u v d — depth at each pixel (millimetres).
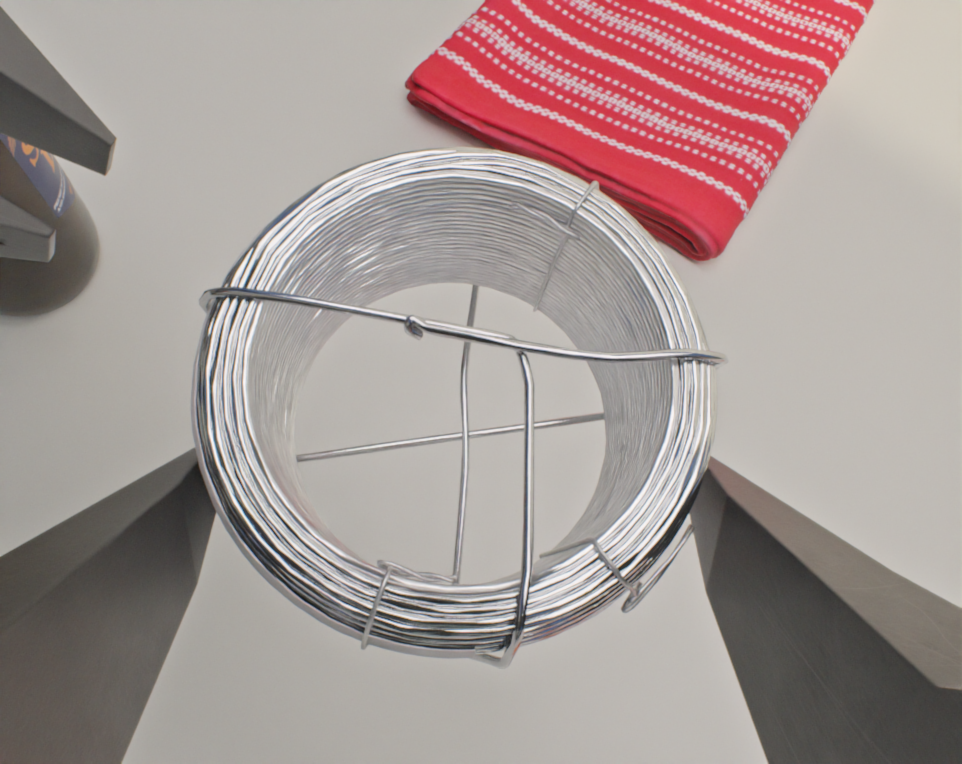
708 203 340
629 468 123
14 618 77
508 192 118
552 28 390
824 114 394
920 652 77
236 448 105
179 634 276
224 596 282
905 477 317
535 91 373
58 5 394
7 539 286
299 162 363
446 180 116
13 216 96
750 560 105
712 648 285
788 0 411
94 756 94
